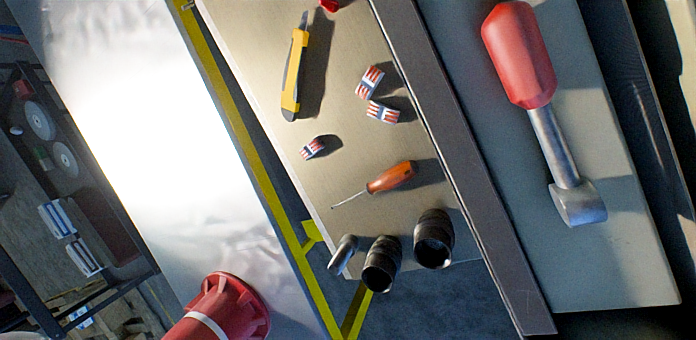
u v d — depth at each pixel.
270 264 0.529
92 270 1.349
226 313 0.543
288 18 0.324
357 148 0.345
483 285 1.235
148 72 0.484
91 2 0.481
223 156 0.481
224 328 0.526
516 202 0.179
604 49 0.153
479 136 0.175
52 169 1.407
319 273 1.614
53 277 3.489
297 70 0.326
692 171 0.143
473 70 0.164
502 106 0.164
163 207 0.605
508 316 1.238
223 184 0.505
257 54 0.356
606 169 0.155
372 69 0.296
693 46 0.112
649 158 0.155
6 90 1.262
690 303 0.179
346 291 1.577
